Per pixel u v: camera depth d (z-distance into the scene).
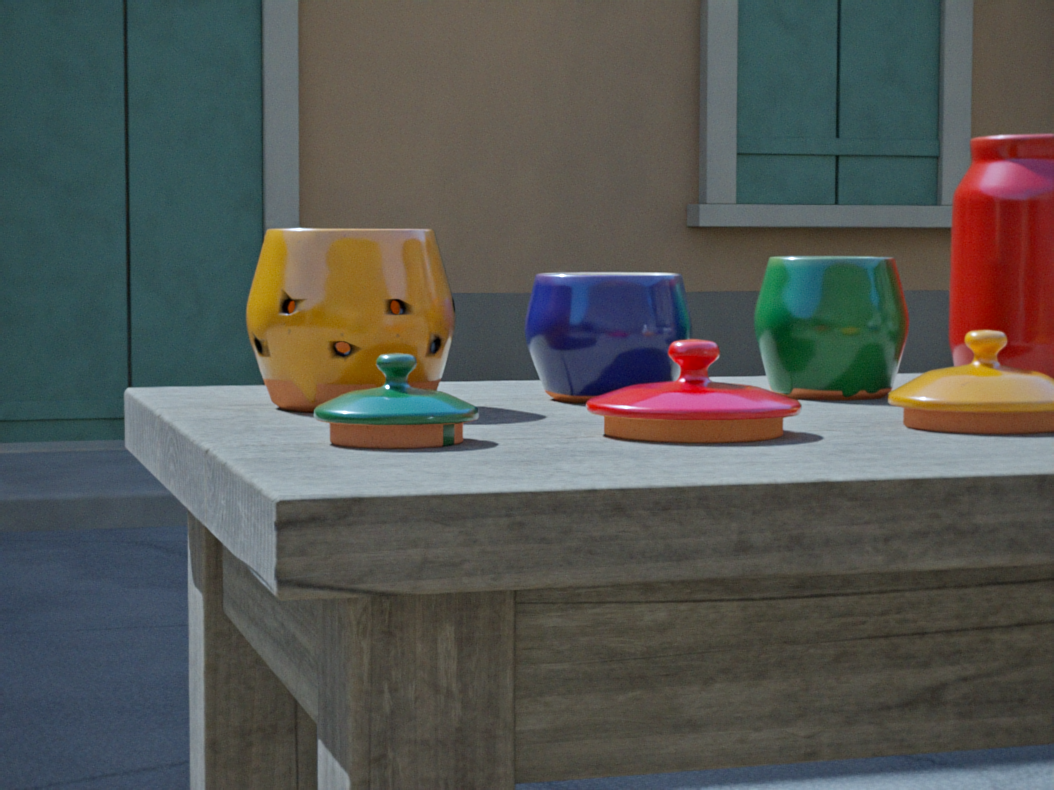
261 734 1.274
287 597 0.790
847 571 0.855
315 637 0.968
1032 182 1.284
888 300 1.244
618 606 0.876
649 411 0.986
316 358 1.132
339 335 1.125
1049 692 0.937
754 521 0.840
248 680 1.269
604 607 0.875
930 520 0.862
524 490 0.814
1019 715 0.934
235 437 1.013
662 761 0.887
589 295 1.202
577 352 1.206
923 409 1.047
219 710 1.266
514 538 0.812
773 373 1.266
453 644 0.845
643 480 0.840
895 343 1.249
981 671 0.927
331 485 0.821
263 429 1.055
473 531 0.807
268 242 1.159
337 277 1.127
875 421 1.108
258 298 1.152
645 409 0.987
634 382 1.212
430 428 0.964
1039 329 1.284
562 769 0.875
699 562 0.835
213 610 1.260
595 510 0.821
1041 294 1.283
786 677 0.900
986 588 0.925
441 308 1.158
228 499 0.900
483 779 0.853
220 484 0.923
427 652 0.842
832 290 1.236
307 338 1.129
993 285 1.299
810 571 0.849
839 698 0.908
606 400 1.013
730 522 0.837
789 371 1.253
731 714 0.894
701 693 0.890
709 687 0.891
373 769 0.839
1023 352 1.290
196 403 1.216
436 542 0.803
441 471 0.870
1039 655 0.935
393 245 1.139
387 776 0.841
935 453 0.946
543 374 1.234
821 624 0.903
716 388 1.009
